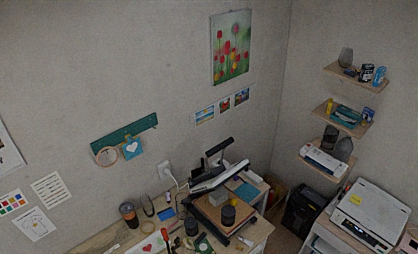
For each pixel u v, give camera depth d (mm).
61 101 937
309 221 2055
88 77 971
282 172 2486
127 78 1097
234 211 1267
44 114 911
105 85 1041
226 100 1608
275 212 2462
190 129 1537
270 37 1622
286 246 2222
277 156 2443
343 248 1523
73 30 839
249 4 1355
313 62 1694
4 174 873
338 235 1524
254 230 1414
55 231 1194
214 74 1420
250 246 1331
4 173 872
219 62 1399
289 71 1895
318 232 1662
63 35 823
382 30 1225
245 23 1377
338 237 1522
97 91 1028
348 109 1536
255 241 1359
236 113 1772
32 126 896
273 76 1864
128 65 1069
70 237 1283
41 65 819
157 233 1413
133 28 998
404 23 1111
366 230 1386
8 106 796
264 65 1725
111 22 923
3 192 912
